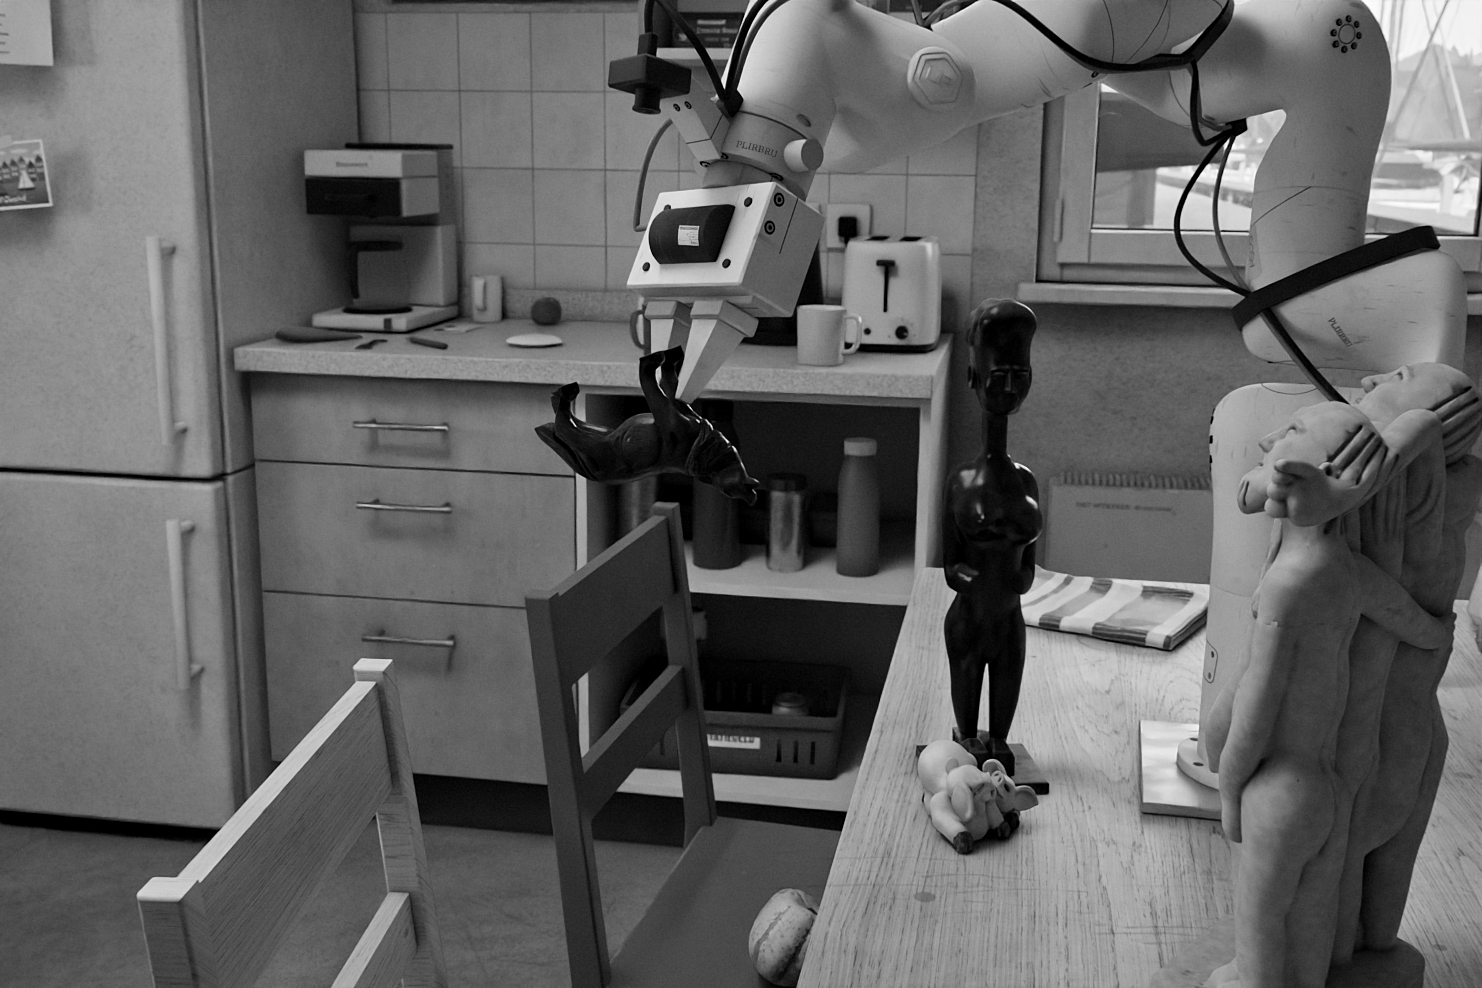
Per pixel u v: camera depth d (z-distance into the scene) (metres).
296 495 2.736
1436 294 1.124
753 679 3.027
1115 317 2.963
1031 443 3.043
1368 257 1.143
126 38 2.491
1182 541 2.933
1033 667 1.526
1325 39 1.116
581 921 1.486
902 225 2.998
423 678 2.766
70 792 2.812
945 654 1.561
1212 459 1.201
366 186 2.829
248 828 0.963
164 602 2.695
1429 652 0.898
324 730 1.123
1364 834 0.904
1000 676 1.225
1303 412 0.885
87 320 2.608
